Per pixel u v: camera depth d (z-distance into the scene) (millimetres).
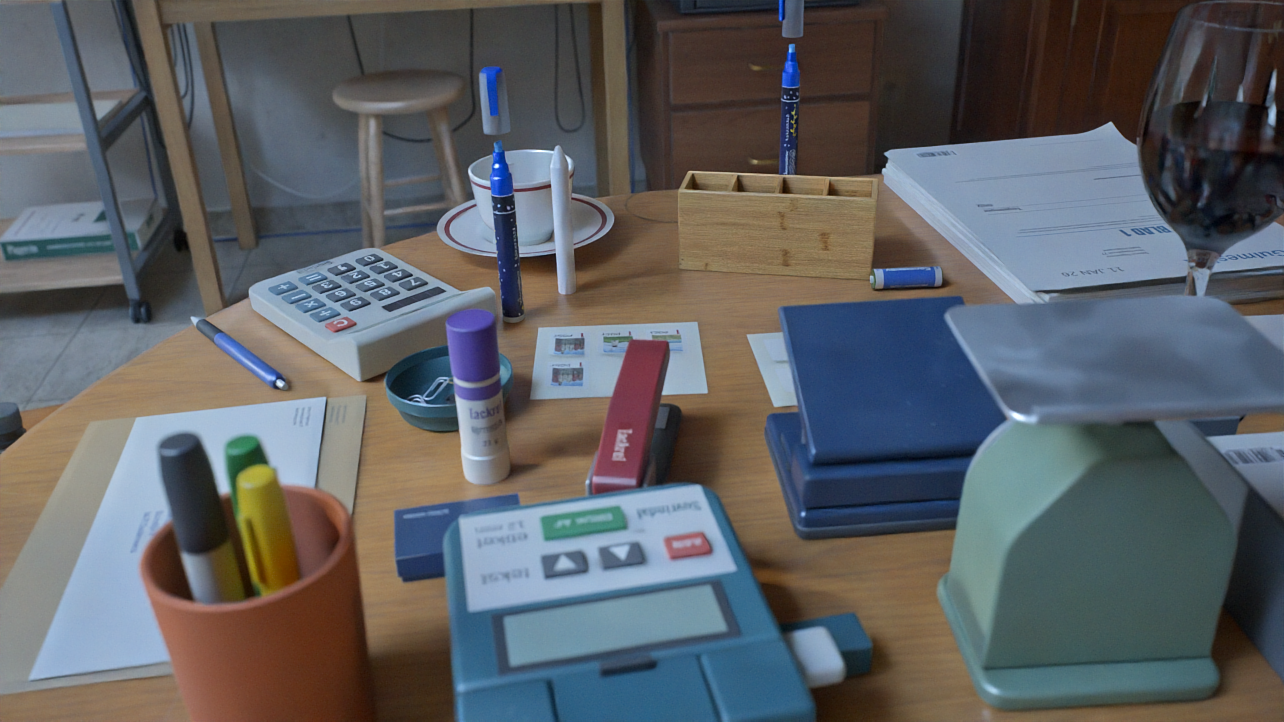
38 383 2303
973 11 2900
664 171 2527
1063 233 822
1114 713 457
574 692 404
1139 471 422
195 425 665
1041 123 2615
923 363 581
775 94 2475
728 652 419
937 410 561
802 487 551
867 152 2571
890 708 462
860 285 821
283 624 393
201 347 762
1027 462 449
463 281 845
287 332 772
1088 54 2552
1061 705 457
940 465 551
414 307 768
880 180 1015
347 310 766
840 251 821
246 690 402
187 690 412
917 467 550
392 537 572
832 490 550
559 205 788
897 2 2945
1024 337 439
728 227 830
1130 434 432
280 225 2998
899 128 3108
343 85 2556
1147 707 459
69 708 474
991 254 820
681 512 496
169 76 2285
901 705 463
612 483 542
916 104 3082
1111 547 438
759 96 2472
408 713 467
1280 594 467
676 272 849
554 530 483
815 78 2470
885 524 559
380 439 654
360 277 810
